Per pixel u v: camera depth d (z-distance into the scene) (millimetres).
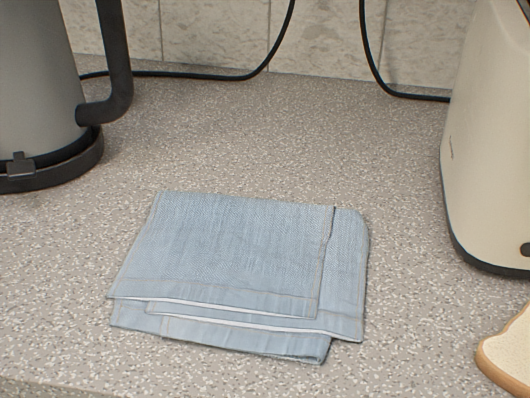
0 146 677
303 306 559
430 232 665
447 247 647
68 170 712
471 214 597
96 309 565
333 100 896
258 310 556
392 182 737
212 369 516
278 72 963
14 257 617
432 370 521
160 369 515
